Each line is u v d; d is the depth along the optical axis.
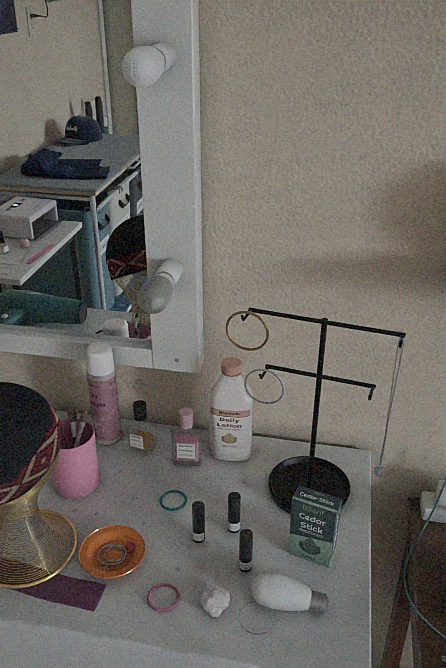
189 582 0.941
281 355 1.147
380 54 0.878
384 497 1.263
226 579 0.946
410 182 0.955
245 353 1.159
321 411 1.190
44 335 1.175
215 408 1.110
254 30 0.893
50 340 1.165
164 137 0.941
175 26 0.863
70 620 0.887
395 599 1.339
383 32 0.864
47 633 0.885
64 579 0.943
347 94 0.911
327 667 0.830
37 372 1.274
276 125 0.951
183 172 0.961
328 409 1.185
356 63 0.889
